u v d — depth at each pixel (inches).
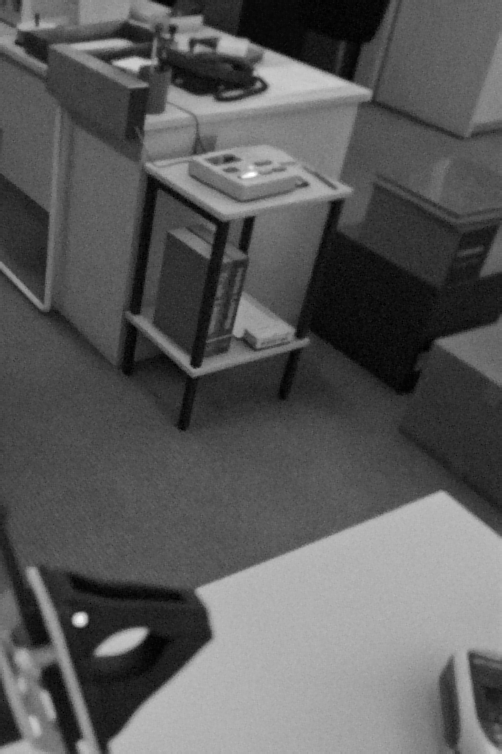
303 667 29.54
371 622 31.16
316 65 173.20
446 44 157.78
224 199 73.29
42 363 95.88
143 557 72.79
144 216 82.48
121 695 15.55
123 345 94.12
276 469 82.23
